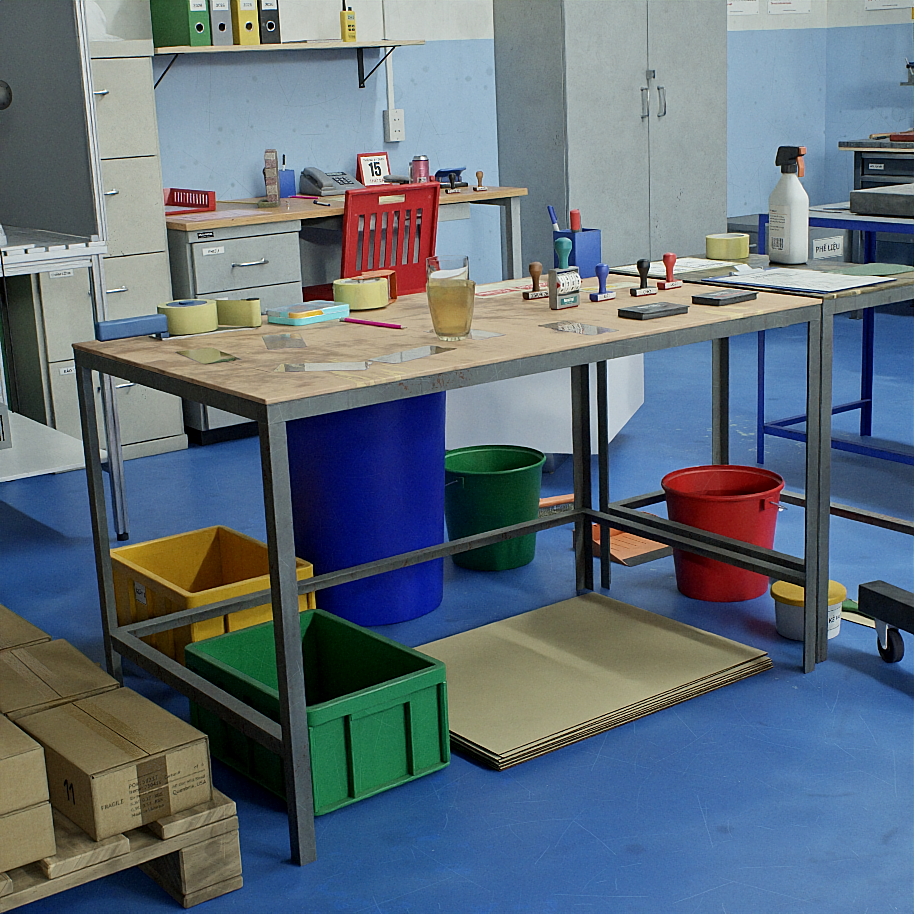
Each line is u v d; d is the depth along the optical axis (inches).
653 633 129.53
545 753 110.37
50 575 155.19
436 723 107.68
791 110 297.13
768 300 116.52
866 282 121.79
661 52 251.32
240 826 101.91
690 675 120.47
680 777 106.16
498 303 120.62
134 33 216.43
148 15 217.19
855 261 278.61
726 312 111.98
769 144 295.18
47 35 161.10
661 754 109.77
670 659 123.82
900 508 165.43
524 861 95.92
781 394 222.38
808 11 294.95
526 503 149.71
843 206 182.42
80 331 193.37
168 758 90.65
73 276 191.57
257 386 92.83
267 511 91.46
